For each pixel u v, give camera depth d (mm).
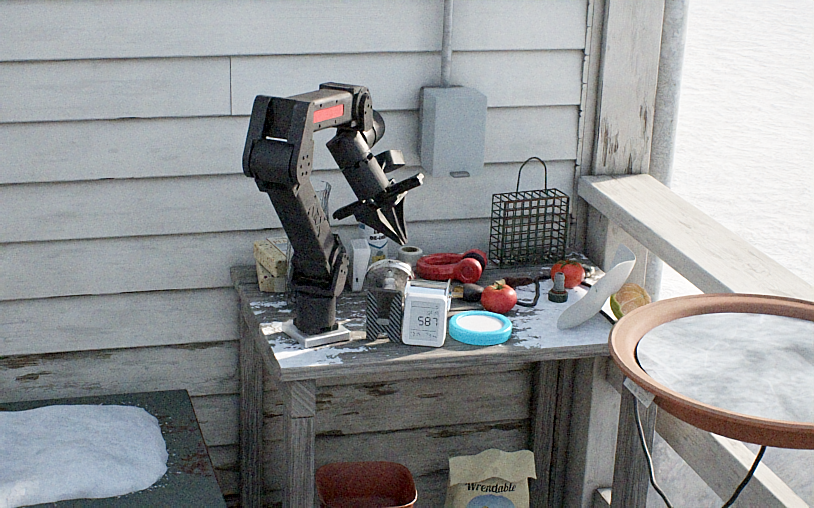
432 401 2848
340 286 2302
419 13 2583
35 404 2504
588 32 2674
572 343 2349
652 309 1915
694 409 1636
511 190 2744
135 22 2451
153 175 2542
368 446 2845
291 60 2552
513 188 2744
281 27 2521
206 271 2630
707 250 2373
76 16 2422
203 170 2564
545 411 2884
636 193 2656
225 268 2638
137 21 2452
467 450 2906
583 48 2687
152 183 2559
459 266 2571
